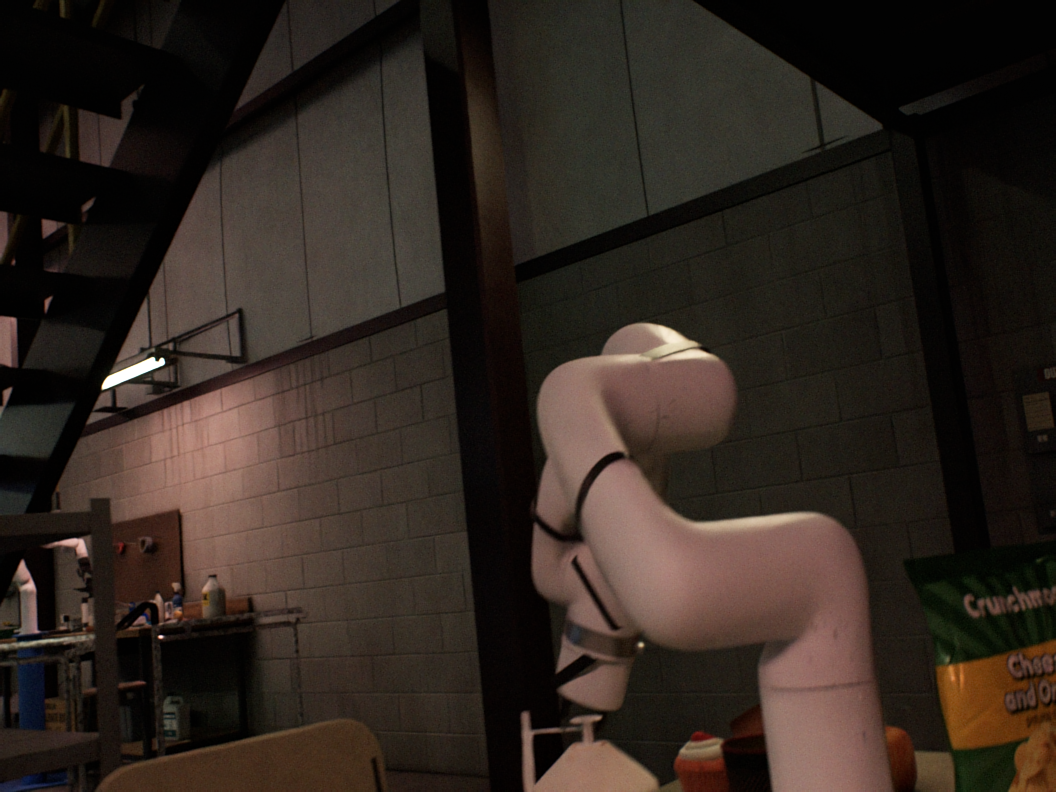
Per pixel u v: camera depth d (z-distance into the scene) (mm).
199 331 7610
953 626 779
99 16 2638
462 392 1784
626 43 5078
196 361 7663
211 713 7041
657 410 813
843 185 4124
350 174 6489
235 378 6998
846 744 657
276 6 2146
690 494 4547
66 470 8668
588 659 998
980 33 3673
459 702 5453
